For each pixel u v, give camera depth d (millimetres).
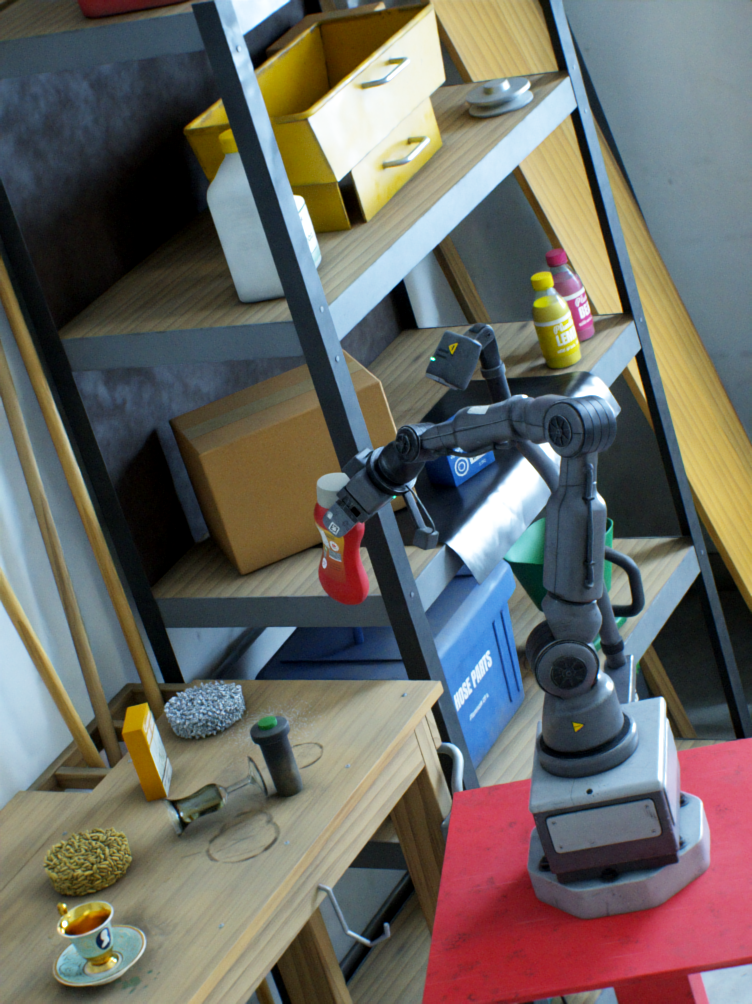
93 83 4007
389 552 3792
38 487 3874
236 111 3527
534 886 3428
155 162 4136
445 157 4125
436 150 4162
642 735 3380
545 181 4683
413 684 3812
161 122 4153
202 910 3434
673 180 5194
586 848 3330
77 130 3970
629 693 3486
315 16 4444
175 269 4016
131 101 4087
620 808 3298
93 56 3592
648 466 5561
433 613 4160
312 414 3984
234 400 4105
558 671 3288
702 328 5333
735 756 3607
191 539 4188
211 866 3525
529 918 3405
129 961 3344
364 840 3669
